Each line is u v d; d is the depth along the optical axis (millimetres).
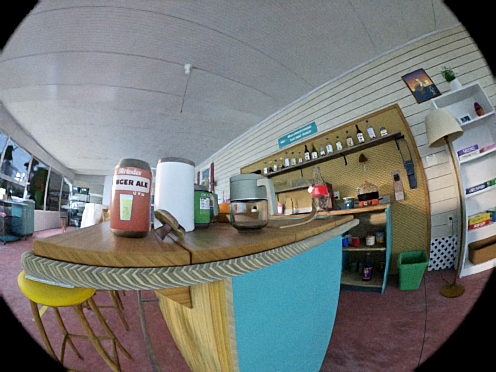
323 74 1848
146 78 1603
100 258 88
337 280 363
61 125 1754
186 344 324
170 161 307
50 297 115
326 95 2070
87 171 4652
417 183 998
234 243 183
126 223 174
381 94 1353
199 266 129
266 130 3165
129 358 258
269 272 231
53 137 1946
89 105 1663
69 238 95
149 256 115
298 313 243
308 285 279
